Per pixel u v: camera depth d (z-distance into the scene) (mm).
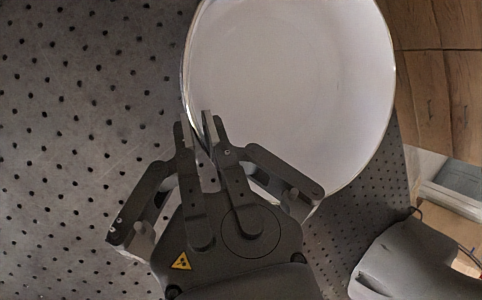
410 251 432
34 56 174
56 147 207
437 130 1135
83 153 220
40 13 165
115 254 261
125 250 114
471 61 734
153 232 126
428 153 2101
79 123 211
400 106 1296
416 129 1284
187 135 161
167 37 224
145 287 290
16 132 184
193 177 133
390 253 446
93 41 196
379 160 408
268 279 82
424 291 358
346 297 517
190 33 148
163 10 214
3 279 203
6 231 198
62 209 223
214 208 128
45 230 219
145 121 239
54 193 216
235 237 118
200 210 120
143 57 220
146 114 237
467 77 796
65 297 246
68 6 175
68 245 234
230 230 120
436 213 1949
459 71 817
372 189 423
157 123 244
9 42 158
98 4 187
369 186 416
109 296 271
